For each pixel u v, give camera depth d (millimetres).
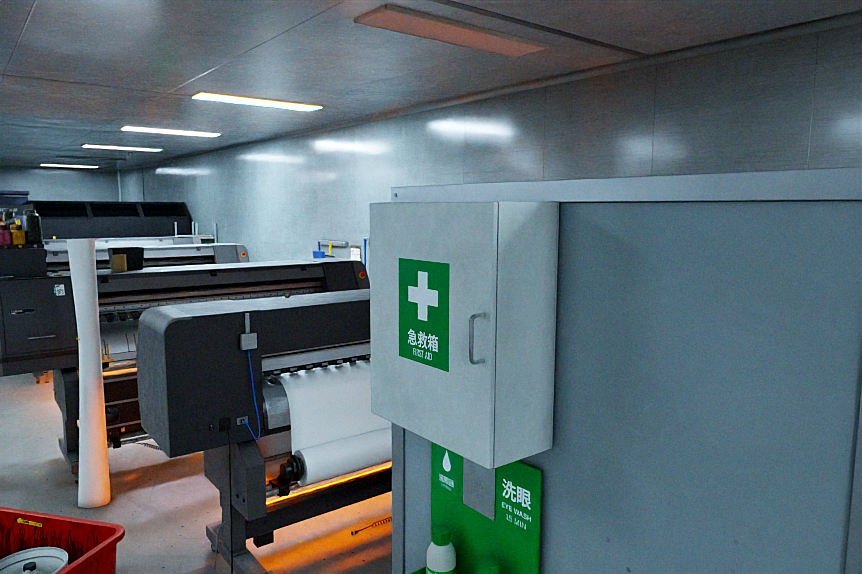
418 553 1549
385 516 3725
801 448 819
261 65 4400
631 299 1009
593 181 1044
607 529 1080
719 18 3272
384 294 1280
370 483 3548
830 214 773
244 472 2778
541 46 3787
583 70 4496
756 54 3581
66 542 2950
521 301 1070
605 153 4445
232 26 3460
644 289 988
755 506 873
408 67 4440
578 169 4644
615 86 4340
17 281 3943
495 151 5327
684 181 916
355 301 3106
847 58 3226
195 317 2621
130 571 3149
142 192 15005
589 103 4523
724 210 878
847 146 3254
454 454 1379
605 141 4437
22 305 3910
